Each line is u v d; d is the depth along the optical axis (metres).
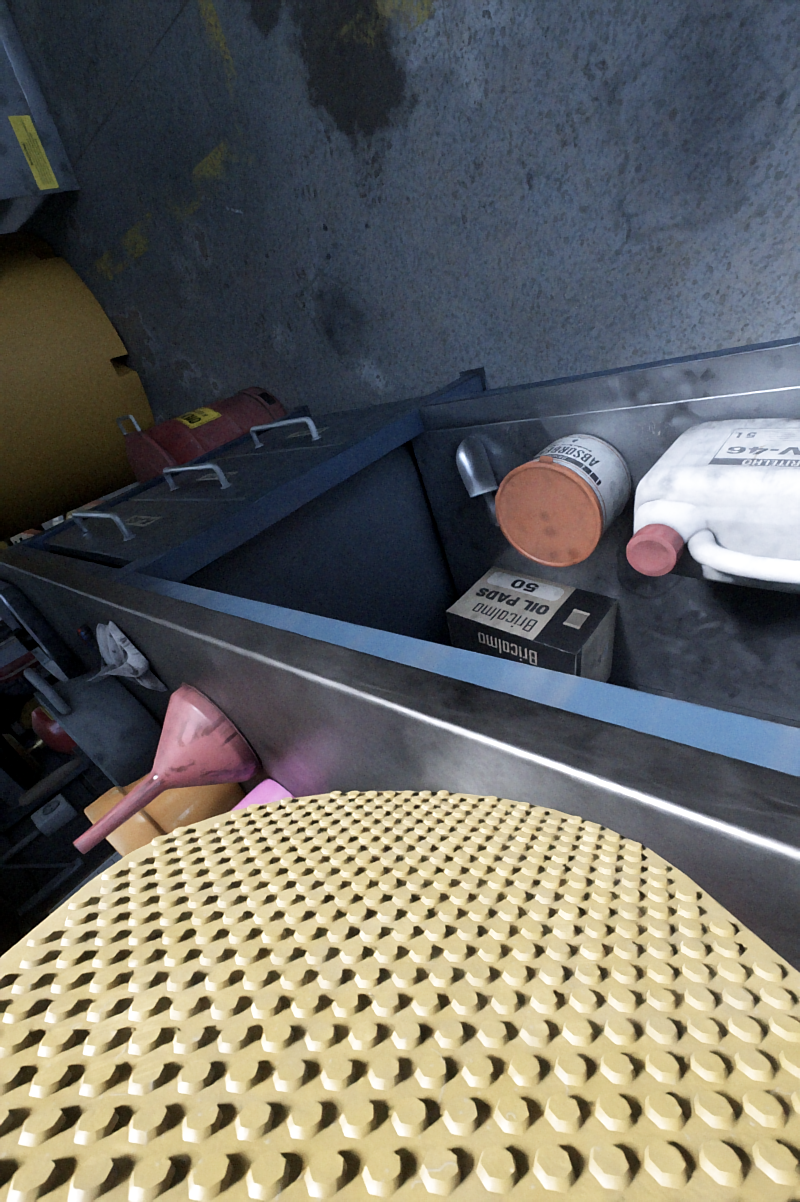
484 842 0.096
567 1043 0.050
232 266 1.365
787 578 0.494
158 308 1.674
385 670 0.268
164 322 1.698
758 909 0.161
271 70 1.003
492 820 0.105
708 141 0.693
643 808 0.168
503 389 0.877
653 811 0.166
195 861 0.087
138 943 0.065
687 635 0.893
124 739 0.708
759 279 0.740
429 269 1.035
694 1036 0.051
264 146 1.106
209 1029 0.052
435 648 0.316
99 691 0.727
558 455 0.748
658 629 0.923
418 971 0.061
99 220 1.602
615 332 0.894
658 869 0.085
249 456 1.149
